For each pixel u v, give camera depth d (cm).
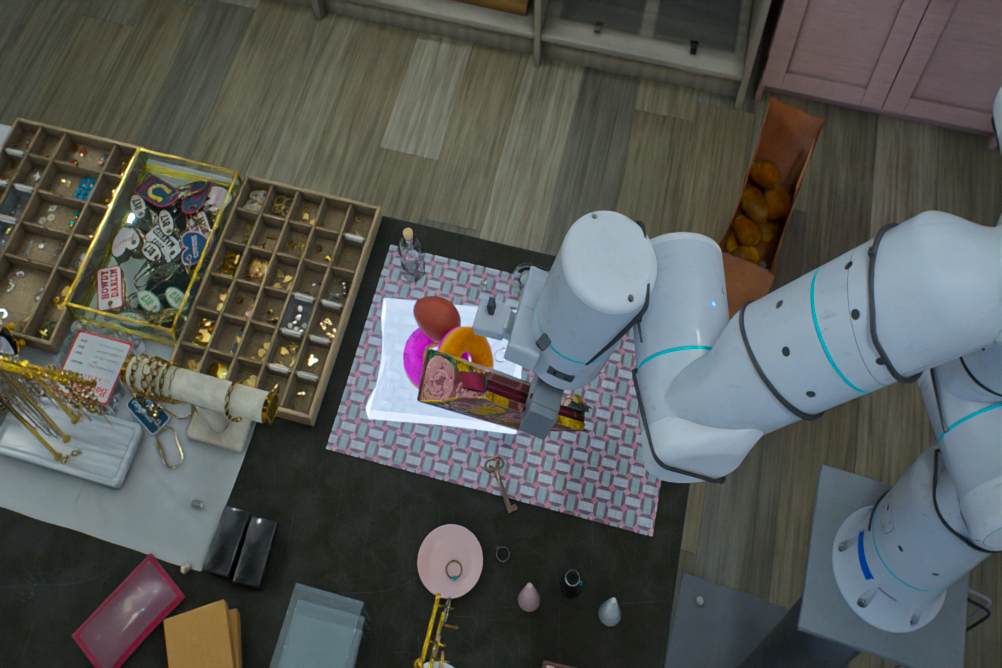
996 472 96.9
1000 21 242.3
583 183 273.9
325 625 131.8
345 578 134.5
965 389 99.1
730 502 233.1
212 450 142.8
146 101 287.8
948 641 129.9
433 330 142.0
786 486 234.7
